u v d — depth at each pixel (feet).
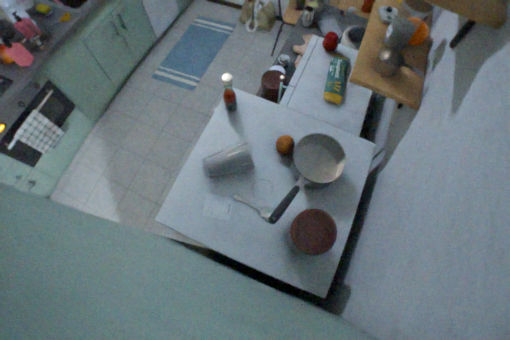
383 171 2.814
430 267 1.321
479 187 1.179
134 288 0.531
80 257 0.530
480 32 1.659
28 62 4.632
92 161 7.155
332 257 2.497
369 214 2.710
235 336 0.532
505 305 0.802
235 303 0.910
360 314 1.878
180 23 9.038
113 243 0.889
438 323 1.066
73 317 0.286
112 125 7.558
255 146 2.881
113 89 7.443
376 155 3.277
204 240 2.538
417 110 2.438
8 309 0.235
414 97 2.412
